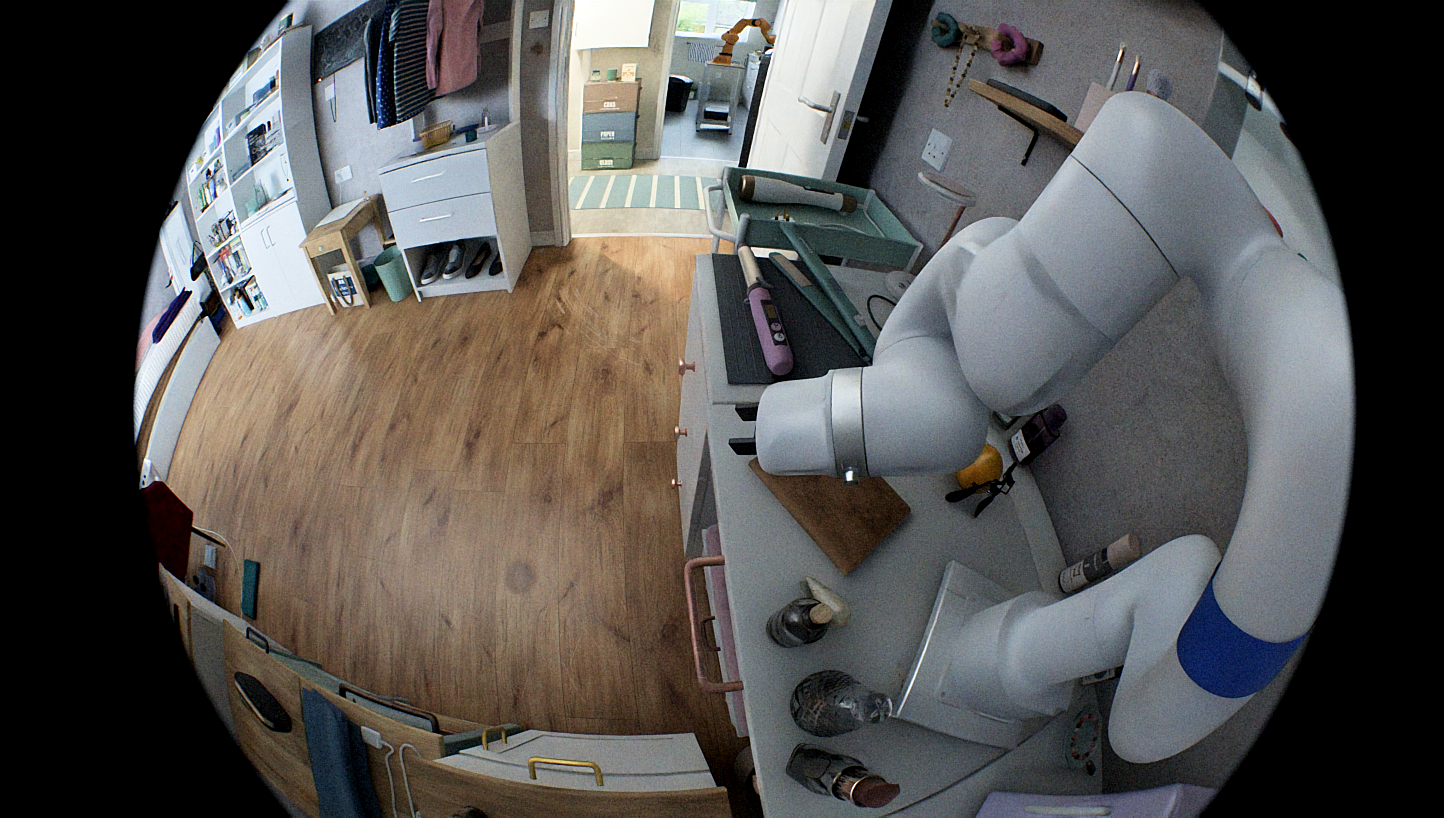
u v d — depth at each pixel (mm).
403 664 668
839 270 728
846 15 631
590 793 274
